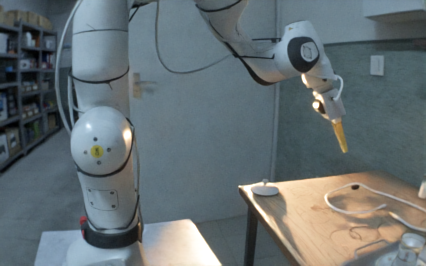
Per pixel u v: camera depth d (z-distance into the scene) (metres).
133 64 1.673
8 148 2.959
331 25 1.301
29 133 3.688
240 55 0.708
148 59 1.698
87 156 0.415
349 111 1.229
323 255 0.513
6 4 3.181
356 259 0.456
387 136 0.983
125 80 0.523
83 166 0.427
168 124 1.826
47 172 2.906
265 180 0.829
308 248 0.543
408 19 0.766
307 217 0.676
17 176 2.694
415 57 0.800
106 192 0.495
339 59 1.273
